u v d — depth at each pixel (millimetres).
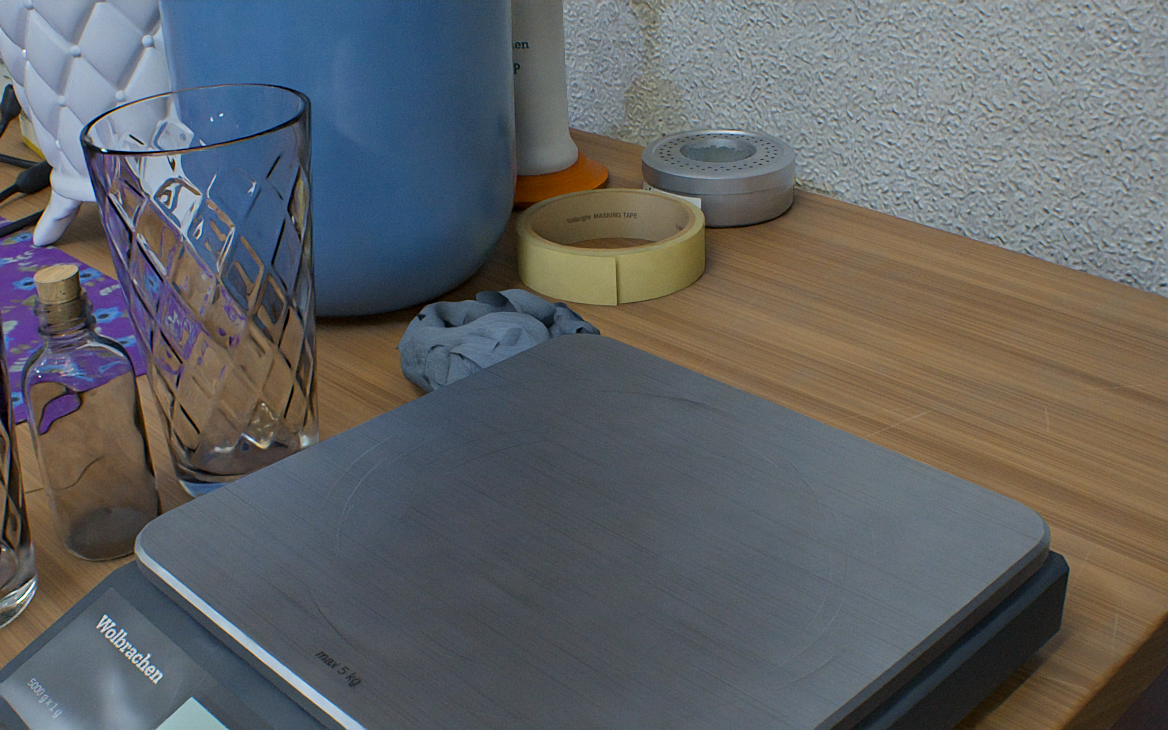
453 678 348
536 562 392
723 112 864
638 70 904
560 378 491
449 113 599
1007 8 694
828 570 382
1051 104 695
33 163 893
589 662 352
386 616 373
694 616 367
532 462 441
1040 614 394
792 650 352
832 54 787
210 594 384
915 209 783
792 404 562
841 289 659
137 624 396
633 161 838
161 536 412
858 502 411
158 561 400
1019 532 392
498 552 398
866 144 792
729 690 339
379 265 614
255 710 359
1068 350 593
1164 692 461
